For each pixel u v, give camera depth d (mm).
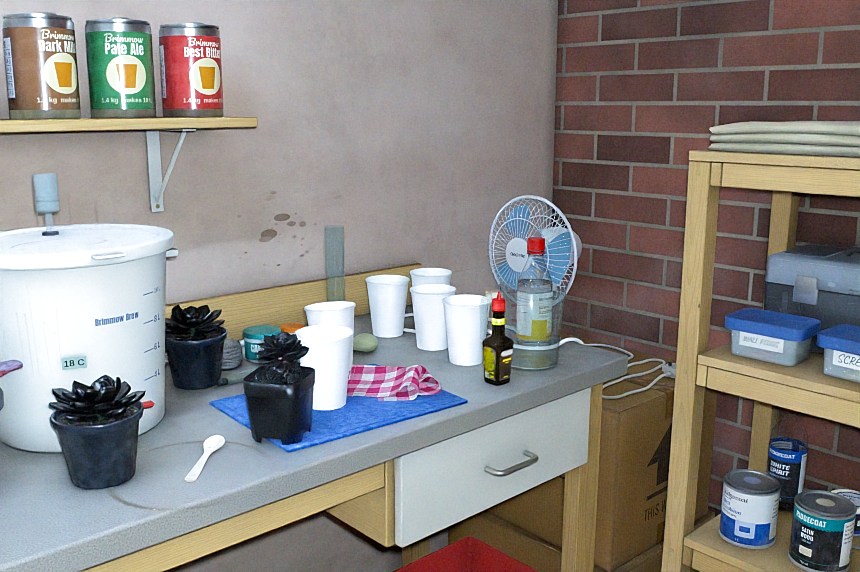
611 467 1677
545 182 2234
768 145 1425
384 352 1563
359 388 1336
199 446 1123
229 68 1555
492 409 1301
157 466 1058
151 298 1136
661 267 2039
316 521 1870
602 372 1494
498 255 2150
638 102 2022
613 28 2045
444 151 1964
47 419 1079
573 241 1817
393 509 1245
